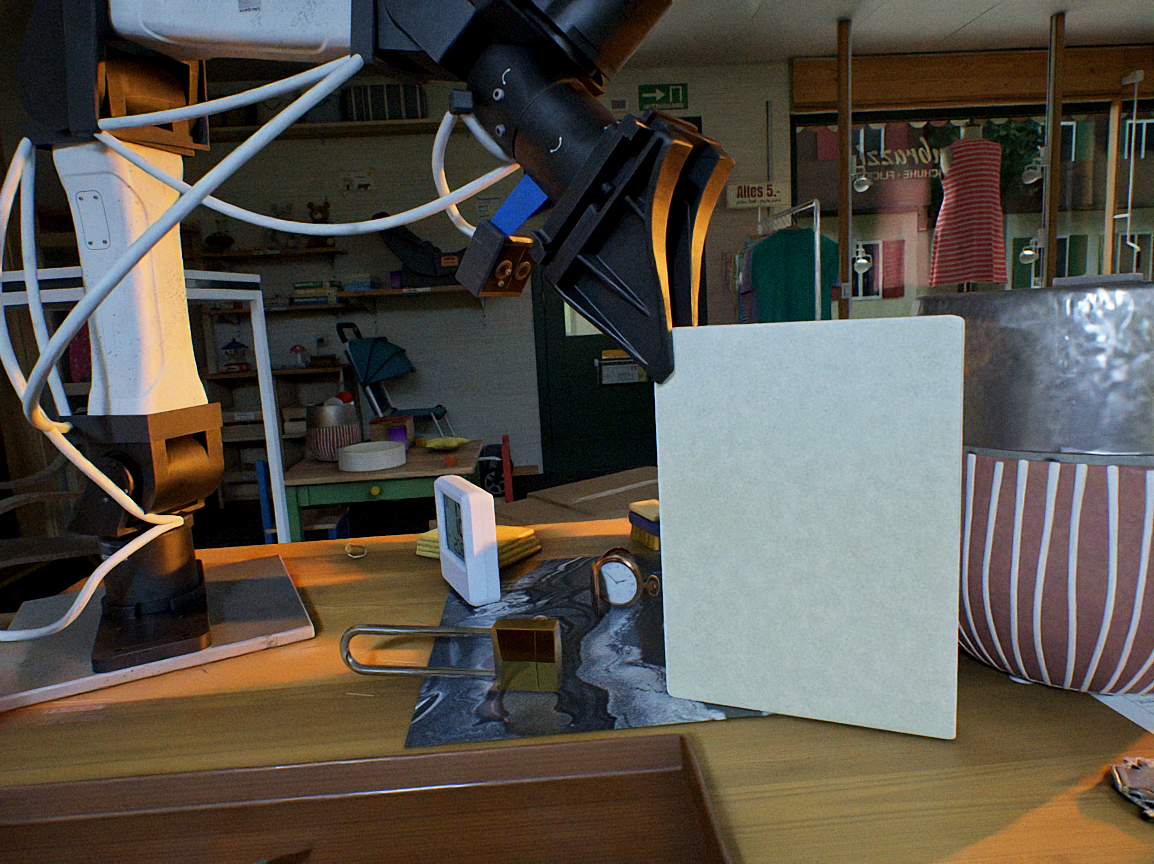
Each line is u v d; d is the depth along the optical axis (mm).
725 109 4583
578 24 401
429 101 4466
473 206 4571
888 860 300
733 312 4769
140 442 517
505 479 2832
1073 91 4623
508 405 4762
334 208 4520
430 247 4156
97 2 464
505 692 448
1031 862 295
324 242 4397
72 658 509
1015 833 311
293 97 4228
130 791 348
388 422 3030
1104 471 355
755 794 345
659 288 384
